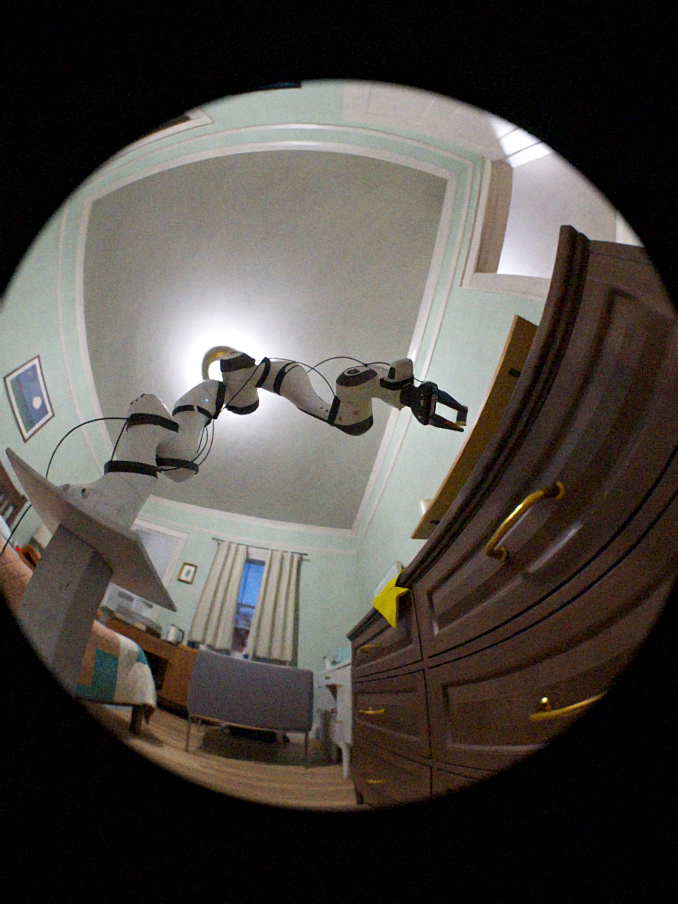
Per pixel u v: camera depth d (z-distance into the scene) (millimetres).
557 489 189
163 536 2751
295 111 493
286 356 2045
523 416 256
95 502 288
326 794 267
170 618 1938
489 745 108
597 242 96
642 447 95
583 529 150
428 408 563
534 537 216
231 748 648
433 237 1423
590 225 887
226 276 1616
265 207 1292
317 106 449
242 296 1727
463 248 1162
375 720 420
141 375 2072
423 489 1574
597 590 110
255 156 970
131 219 1099
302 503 3102
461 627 289
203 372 2102
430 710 256
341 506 3127
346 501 3071
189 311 1758
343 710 709
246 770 398
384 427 2451
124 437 2528
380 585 1841
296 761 631
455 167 901
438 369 1552
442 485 956
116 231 1124
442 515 1057
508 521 217
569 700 67
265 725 725
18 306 610
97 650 426
